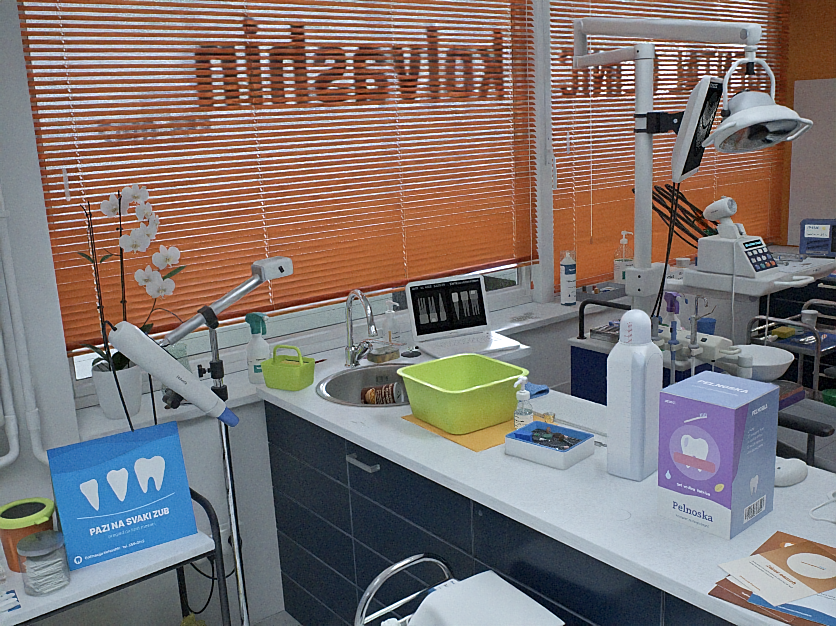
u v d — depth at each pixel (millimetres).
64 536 2093
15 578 2071
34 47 2359
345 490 2291
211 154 2733
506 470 1890
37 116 2308
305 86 2801
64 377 2288
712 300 4166
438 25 3215
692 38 2376
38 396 2253
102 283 2486
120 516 2166
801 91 4579
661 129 2537
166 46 2589
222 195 2678
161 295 2429
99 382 2404
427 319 2969
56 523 2333
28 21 2339
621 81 3765
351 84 2913
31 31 2274
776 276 2766
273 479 2646
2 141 2105
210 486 2612
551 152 3500
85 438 2318
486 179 3358
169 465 2241
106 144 2436
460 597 1682
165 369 2165
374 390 2562
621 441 1799
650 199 2630
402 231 3139
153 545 2203
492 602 1661
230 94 2644
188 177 2598
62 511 2095
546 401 2297
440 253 3271
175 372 2185
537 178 3543
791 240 4781
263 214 2790
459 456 1982
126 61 2522
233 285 2761
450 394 2061
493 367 2290
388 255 3122
